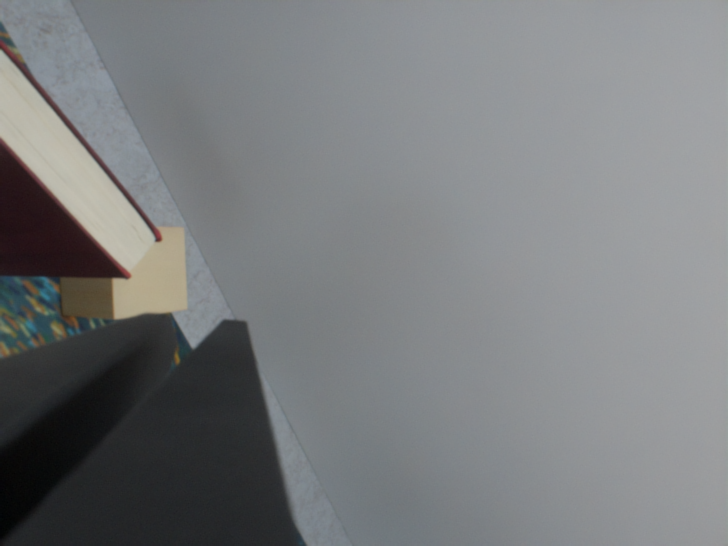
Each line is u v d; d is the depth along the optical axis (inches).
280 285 25.91
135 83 22.60
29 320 20.43
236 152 22.30
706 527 22.63
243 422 2.65
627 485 23.27
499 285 20.27
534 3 14.52
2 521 2.43
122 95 23.34
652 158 15.42
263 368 30.75
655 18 13.54
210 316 27.76
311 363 28.42
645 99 14.65
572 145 16.19
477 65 16.09
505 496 27.55
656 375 19.47
